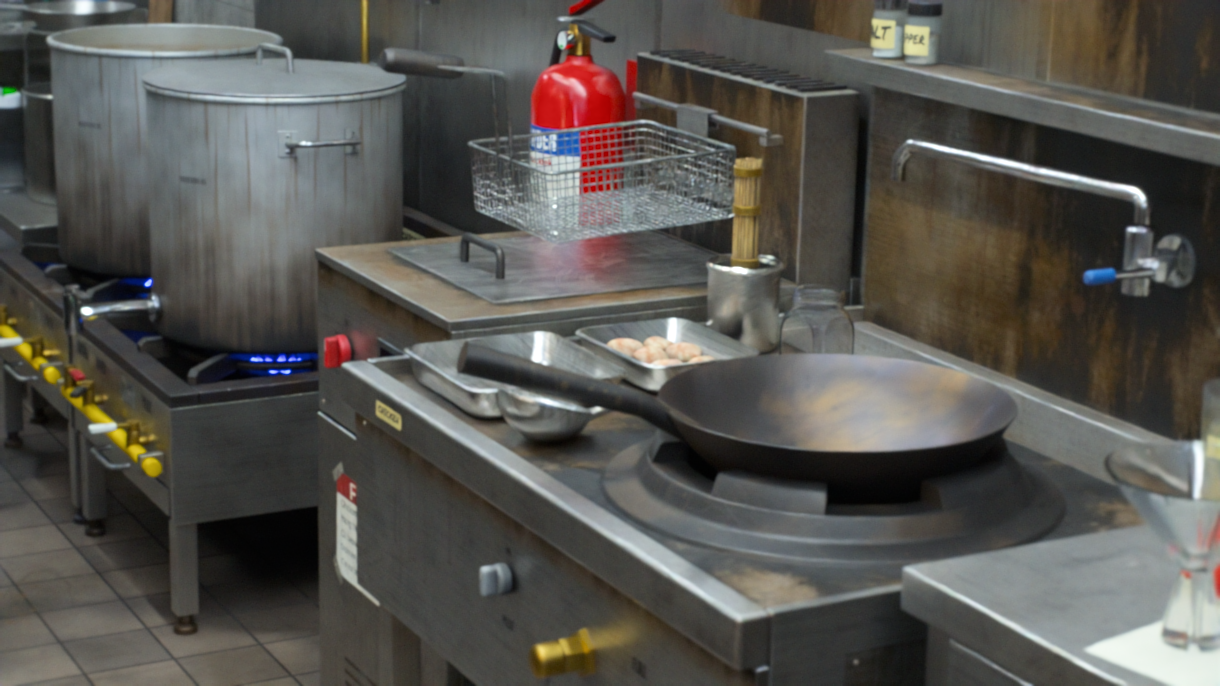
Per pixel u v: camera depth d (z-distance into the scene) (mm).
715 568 2061
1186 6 2421
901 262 2901
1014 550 1979
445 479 2460
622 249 3136
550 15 3745
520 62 3862
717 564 2071
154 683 3653
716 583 1968
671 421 2226
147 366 3905
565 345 2697
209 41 4760
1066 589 1888
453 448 2382
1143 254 2405
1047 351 2658
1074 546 1993
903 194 2882
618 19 3540
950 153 2627
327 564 3194
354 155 3880
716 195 3064
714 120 3052
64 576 4114
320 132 3831
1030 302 2677
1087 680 1730
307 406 3855
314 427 3870
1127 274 2373
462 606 2453
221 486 3814
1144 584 1904
